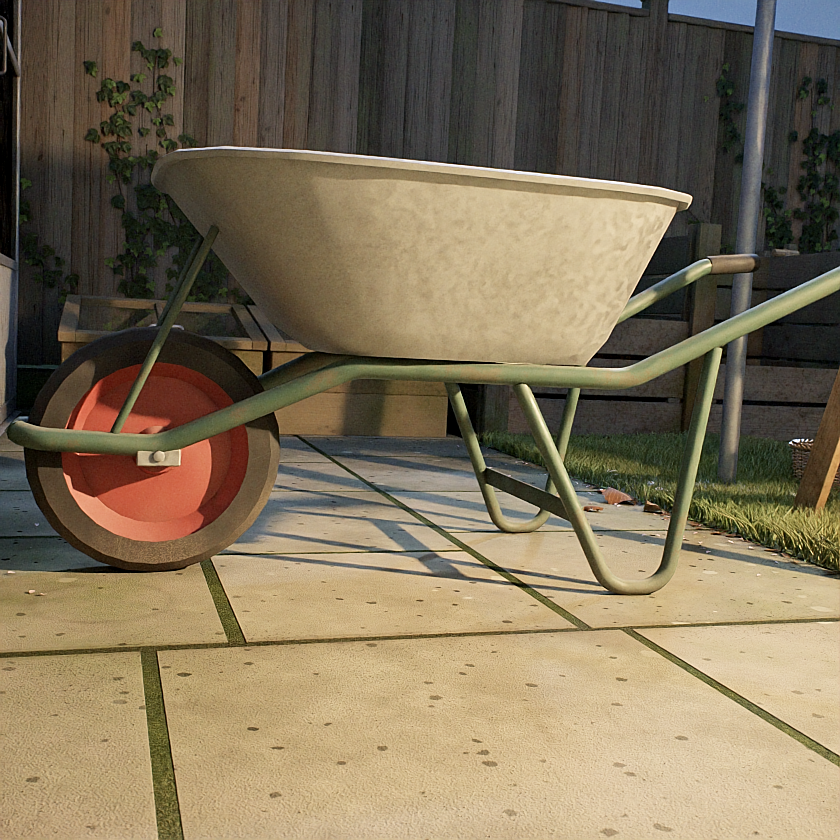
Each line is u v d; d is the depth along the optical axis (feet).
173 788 2.654
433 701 3.356
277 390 4.626
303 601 4.468
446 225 4.297
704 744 3.125
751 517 7.232
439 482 8.141
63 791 2.604
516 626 4.266
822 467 6.667
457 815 2.583
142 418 4.775
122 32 12.303
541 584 5.001
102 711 3.132
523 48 13.873
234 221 4.312
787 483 8.342
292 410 10.976
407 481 8.103
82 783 2.652
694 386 12.159
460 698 3.397
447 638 4.044
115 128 12.338
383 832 2.477
